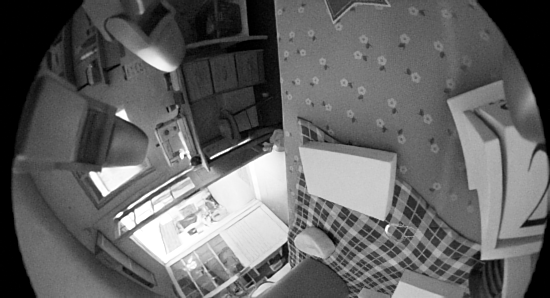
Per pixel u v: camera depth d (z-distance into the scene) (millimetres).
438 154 90
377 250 193
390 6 51
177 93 1000
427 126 89
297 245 310
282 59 157
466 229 83
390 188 125
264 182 2483
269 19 906
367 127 133
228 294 3562
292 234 380
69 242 668
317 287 288
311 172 188
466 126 56
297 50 137
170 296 2385
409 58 71
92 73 477
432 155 95
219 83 1100
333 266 310
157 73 1019
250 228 2611
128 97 933
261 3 824
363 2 62
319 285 291
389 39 72
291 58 148
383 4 53
